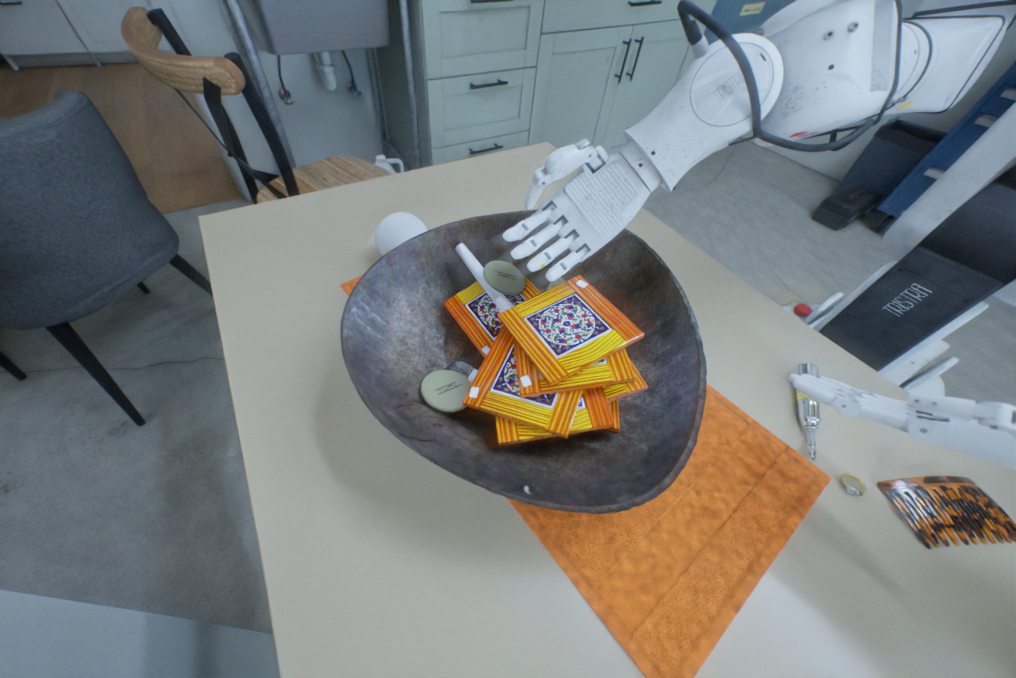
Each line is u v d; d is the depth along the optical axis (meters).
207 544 0.994
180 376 1.307
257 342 0.510
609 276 0.550
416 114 1.588
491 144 1.796
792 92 0.333
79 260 0.901
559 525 0.379
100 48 2.961
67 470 1.099
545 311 0.418
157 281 1.589
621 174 0.400
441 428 0.383
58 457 1.121
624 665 0.317
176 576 0.949
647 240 0.696
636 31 1.769
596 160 0.405
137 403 1.237
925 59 0.380
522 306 0.428
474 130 1.707
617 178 0.402
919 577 0.370
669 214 2.093
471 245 0.540
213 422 1.206
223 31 1.547
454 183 0.791
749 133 2.756
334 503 0.386
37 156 0.742
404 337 0.465
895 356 0.680
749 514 0.394
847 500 0.412
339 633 0.321
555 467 0.365
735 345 0.545
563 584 0.350
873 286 0.683
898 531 0.395
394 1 1.475
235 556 0.979
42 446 1.140
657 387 0.423
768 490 0.410
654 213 2.092
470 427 0.404
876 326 0.691
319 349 0.507
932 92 0.438
